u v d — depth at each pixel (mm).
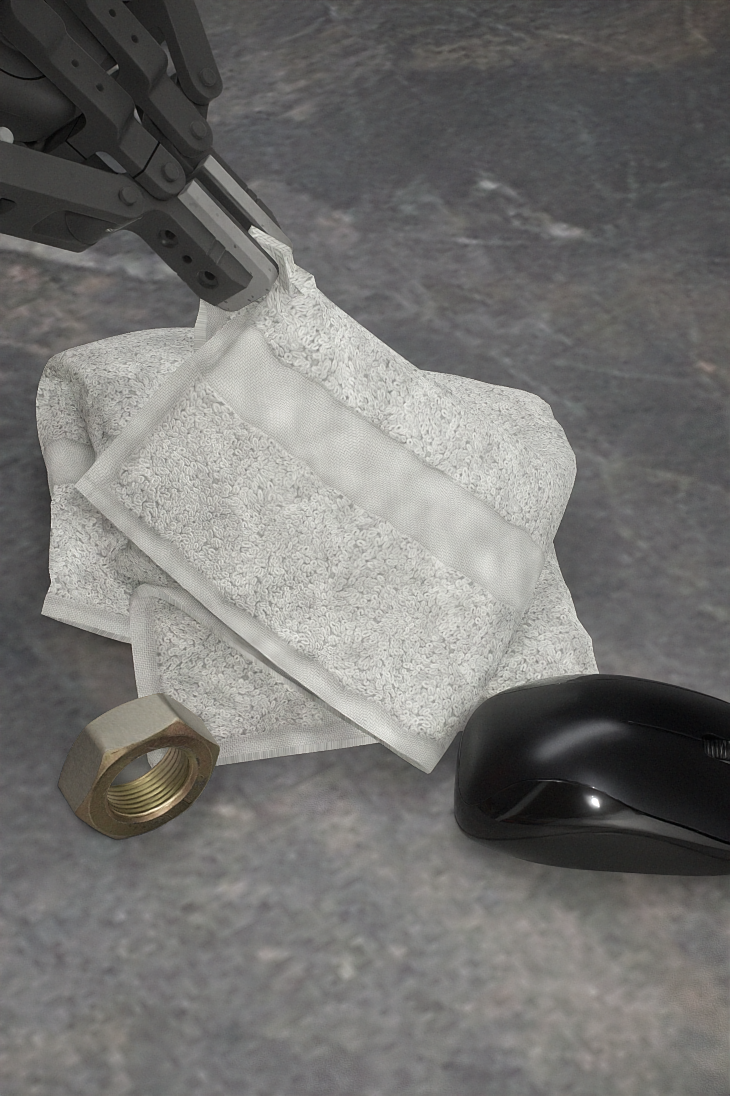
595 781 655
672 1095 622
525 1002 643
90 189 598
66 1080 629
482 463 677
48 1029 641
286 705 716
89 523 750
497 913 664
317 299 640
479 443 675
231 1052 634
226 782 700
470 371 828
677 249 873
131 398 757
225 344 648
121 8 620
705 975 648
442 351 836
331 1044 635
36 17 593
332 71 960
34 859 682
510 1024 639
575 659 714
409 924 663
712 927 659
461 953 655
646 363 829
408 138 926
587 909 665
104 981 651
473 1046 634
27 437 809
